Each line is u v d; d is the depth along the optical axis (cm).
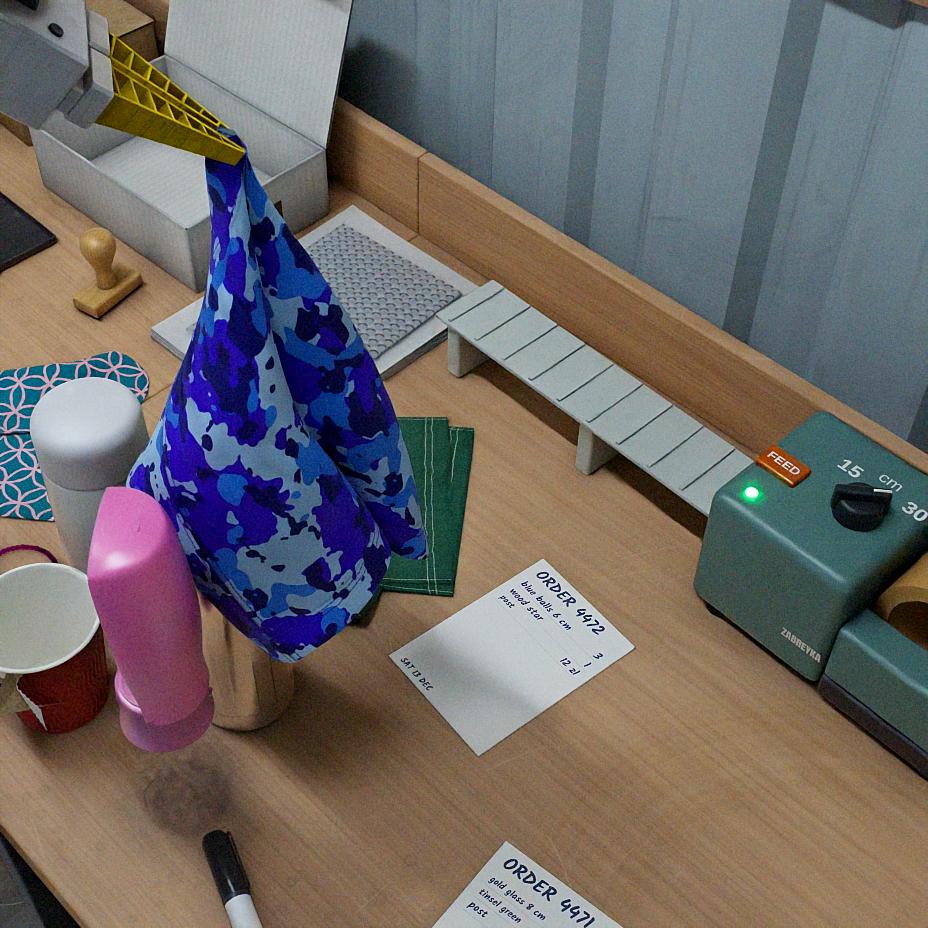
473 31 126.7
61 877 88.0
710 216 115.0
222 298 66.9
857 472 96.1
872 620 92.4
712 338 110.6
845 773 94.1
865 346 110.2
